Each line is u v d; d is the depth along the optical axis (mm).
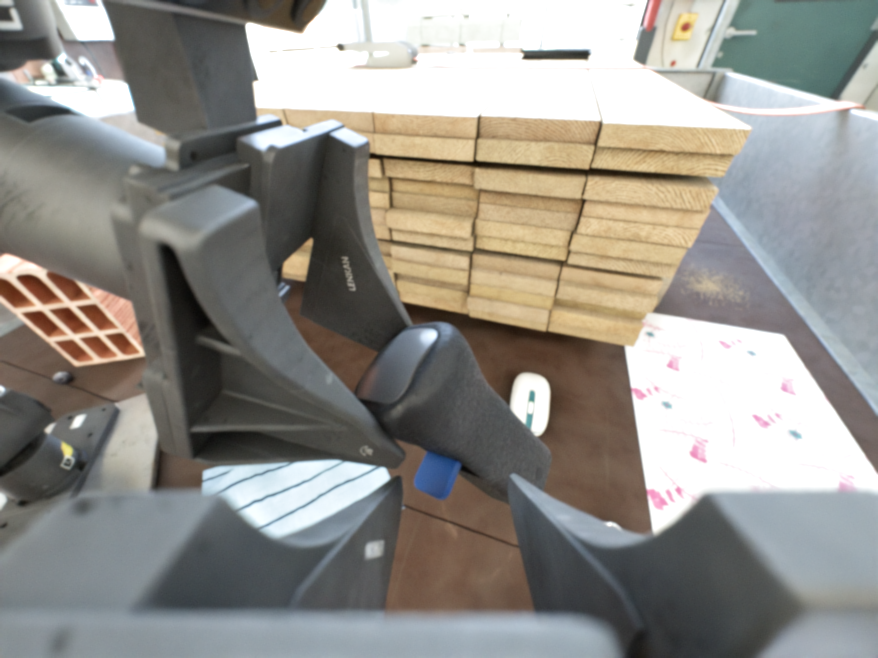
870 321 533
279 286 175
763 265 760
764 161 877
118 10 73
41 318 512
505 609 318
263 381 110
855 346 548
